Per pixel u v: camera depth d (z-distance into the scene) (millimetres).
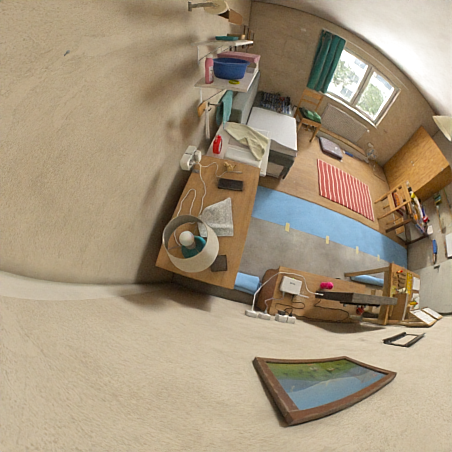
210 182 954
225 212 879
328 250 1710
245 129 1246
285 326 782
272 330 656
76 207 348
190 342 353
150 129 578
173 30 226
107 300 406
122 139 446
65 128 198
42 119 103
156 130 624
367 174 2172
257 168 998
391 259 1669
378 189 2083
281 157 1577
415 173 1142
